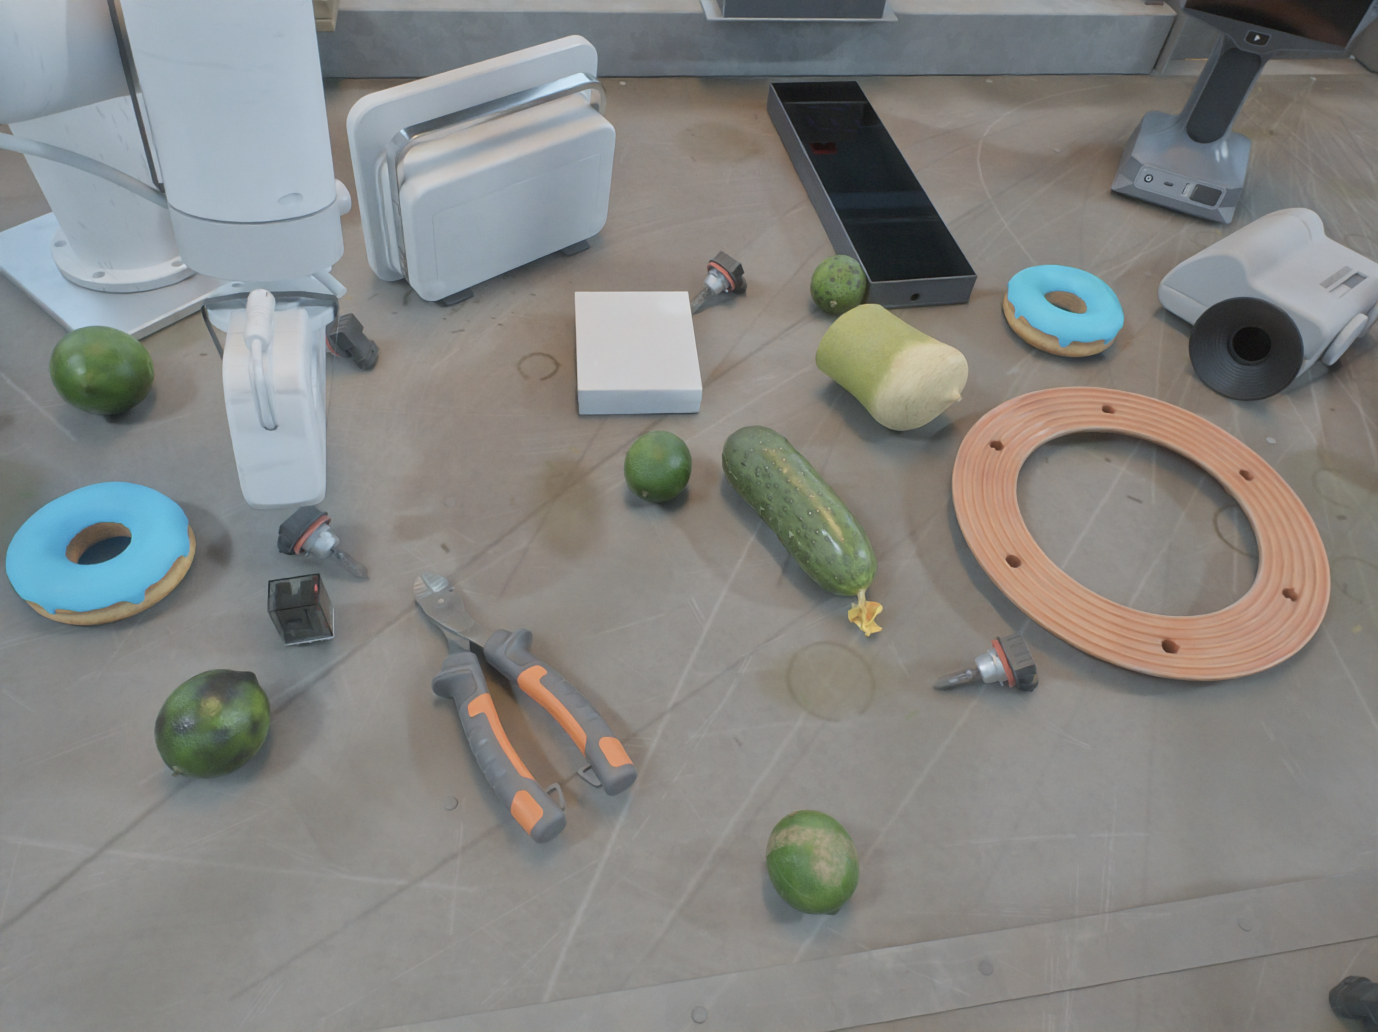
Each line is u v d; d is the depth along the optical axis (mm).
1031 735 553
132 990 435
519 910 470
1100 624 581
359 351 692
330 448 653
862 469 678
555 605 585
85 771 498
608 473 658
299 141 422
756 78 1039
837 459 683
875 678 569
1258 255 753
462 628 554
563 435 678
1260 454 719
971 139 990
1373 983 461
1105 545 650
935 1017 453
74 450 635
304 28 406
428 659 555
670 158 923
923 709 558
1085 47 1076
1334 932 492
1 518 595
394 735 523
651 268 809
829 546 579
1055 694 572
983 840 510
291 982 442
